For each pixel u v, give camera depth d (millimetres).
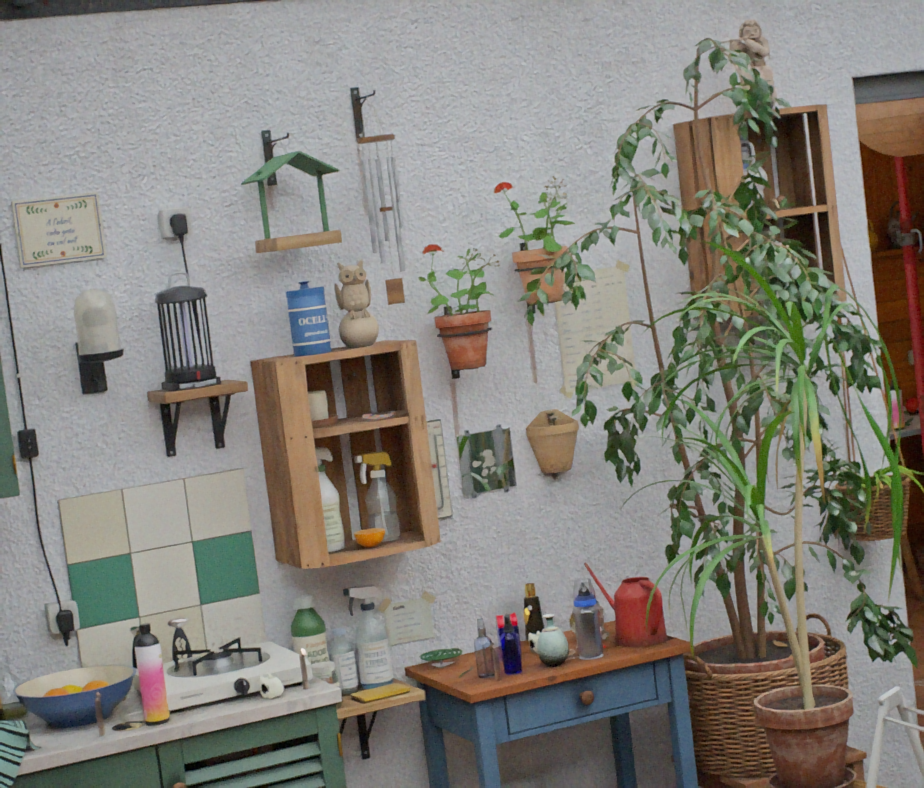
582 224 5021
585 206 5022
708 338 4410
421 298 4845
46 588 4491
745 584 4899
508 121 4926
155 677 4135
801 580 4376
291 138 4694
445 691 4613
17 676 4470
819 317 4982
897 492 4461
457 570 4910
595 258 5039
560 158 4989
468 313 4854
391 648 4843
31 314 4456
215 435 4634
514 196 4939
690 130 5046
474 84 4884
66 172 4478
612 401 5074
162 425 4588
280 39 4675
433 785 4831
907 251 7939
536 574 4999
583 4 5001
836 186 5331
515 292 4951
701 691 4888
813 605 5345
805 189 5216
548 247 4781
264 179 4442
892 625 5454
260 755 4233
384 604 4828
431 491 4651
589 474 5053
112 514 4536
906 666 5479
